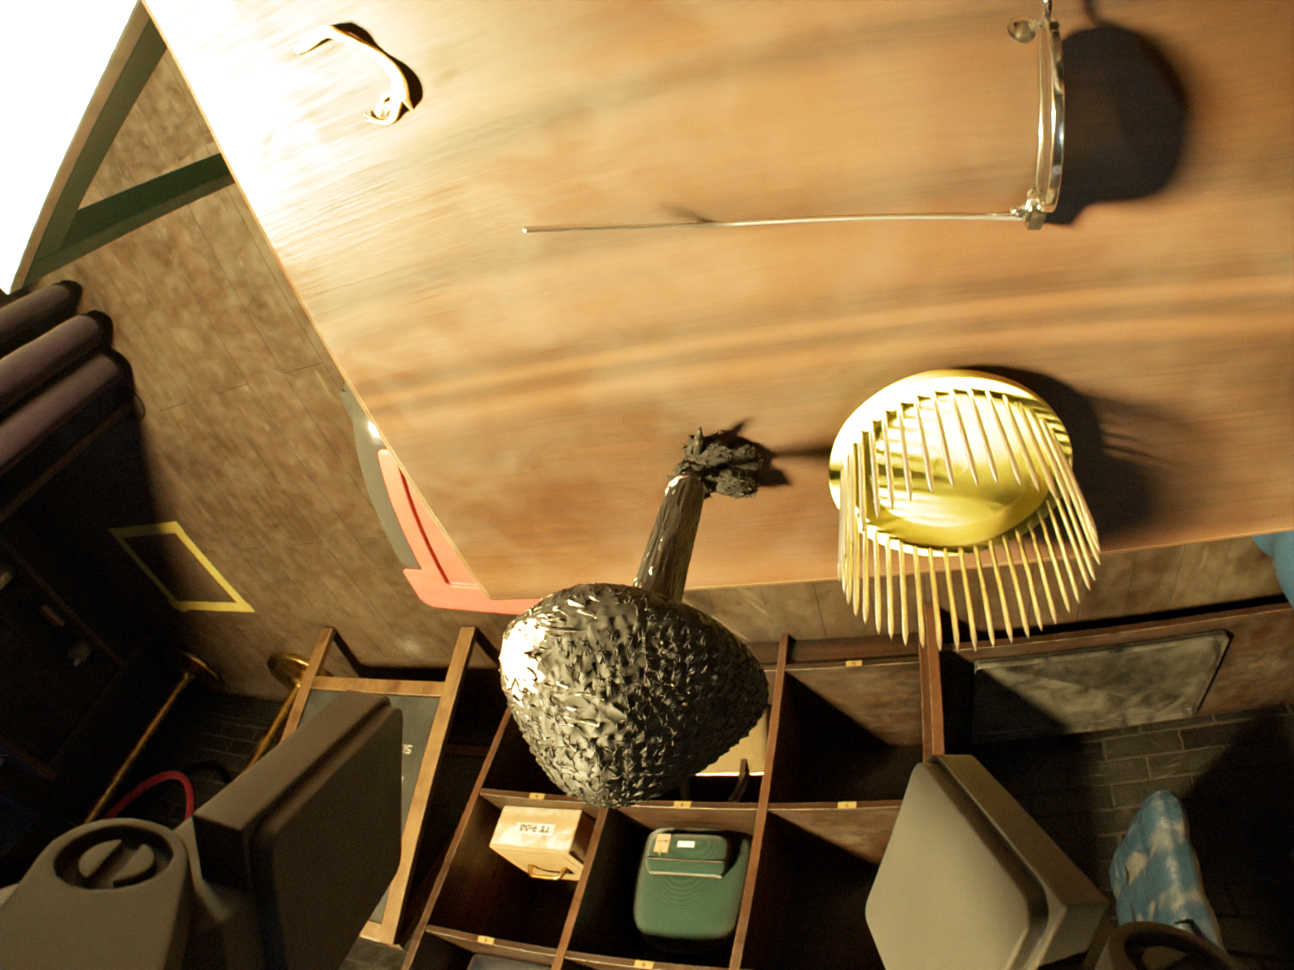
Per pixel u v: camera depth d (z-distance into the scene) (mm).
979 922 59
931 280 198
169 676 2761
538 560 313
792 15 154
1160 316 185
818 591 1600
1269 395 190
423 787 1640
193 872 52
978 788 75
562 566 313
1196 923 808
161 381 1553
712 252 206
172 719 2695
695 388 240
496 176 201
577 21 165
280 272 1288
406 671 2203
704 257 208
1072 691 1503
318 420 1537
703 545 288
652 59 170
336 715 78
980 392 204
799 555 282
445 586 1020
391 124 193
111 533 2090
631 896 1473
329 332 251
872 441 209
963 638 1621
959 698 1589
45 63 326
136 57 338
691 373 236
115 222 534
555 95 181
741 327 221
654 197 198
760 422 244
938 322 206
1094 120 153
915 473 236
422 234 218
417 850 1536
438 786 1943
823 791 1737
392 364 256
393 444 283
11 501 1275
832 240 196
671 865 1366
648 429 255
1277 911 1097
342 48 177
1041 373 209
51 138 359
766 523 274
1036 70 149
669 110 179
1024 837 63
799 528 272
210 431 1635
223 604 2198
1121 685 1461
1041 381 211
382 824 82
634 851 1527
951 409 217
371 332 248
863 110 168
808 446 247
